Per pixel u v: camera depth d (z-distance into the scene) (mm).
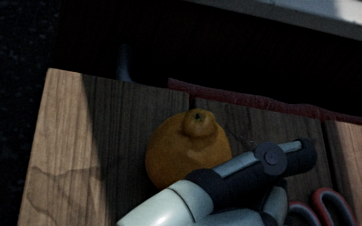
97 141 447
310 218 448
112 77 645
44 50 1546
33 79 1473
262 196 240
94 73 639
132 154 449
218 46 603
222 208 220
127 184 430
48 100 458
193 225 204
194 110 394
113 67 631
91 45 602
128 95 486
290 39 593
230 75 642
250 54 613
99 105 470
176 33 587
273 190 248
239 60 621
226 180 226
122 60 582
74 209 404
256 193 251
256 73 639
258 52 610
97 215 406
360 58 617
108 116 466
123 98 482
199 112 392
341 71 635
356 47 602
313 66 628
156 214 203
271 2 533
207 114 390
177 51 609
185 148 388
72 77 481
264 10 540
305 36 589
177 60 621
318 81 650
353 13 561
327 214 452
